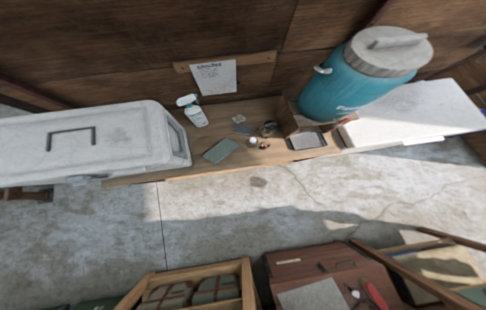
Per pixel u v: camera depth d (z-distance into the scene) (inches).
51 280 52.37
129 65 22.22
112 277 52.53
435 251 43.88
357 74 14.57
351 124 32.78
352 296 37.20
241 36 20.27
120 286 51.77
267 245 55.10
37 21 15.24
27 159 18.49
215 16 17.28
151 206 59.19
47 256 54.47
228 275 48.30
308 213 58.15
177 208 58.92
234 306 36.36
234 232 56.39
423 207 58.55
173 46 20.22
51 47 17.99
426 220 57.22
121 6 15.04
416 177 61.87
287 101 26.06
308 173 62.58
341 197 59.78
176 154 23.26
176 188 61.12
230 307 36.31
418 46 13.80
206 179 62.09
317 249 50.82
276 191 60.57
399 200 59.34
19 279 52.51
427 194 59.93
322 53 25.58
